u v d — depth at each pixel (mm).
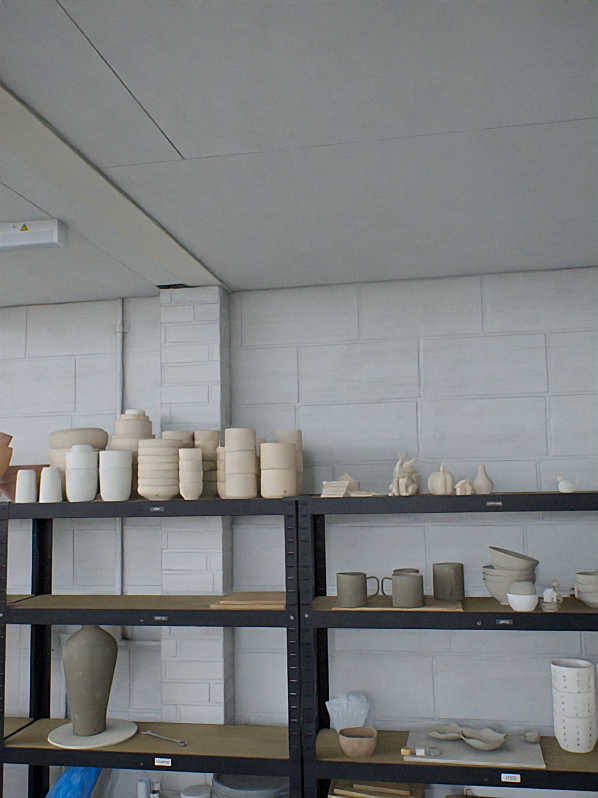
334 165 1785
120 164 1753
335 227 2225
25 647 2953
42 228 2105
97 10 1182
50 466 2662
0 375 3088
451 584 2371
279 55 1319
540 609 2244
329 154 1724
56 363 3049
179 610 2389
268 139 1642
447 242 2391
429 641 2681
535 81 1425
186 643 2687
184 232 2239
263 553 2819
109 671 2541
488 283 2772
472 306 2775
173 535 2735
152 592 2881
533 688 2604
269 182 1878
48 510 2503
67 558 2956
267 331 2905
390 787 2318
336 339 2854
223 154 1713
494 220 2195
